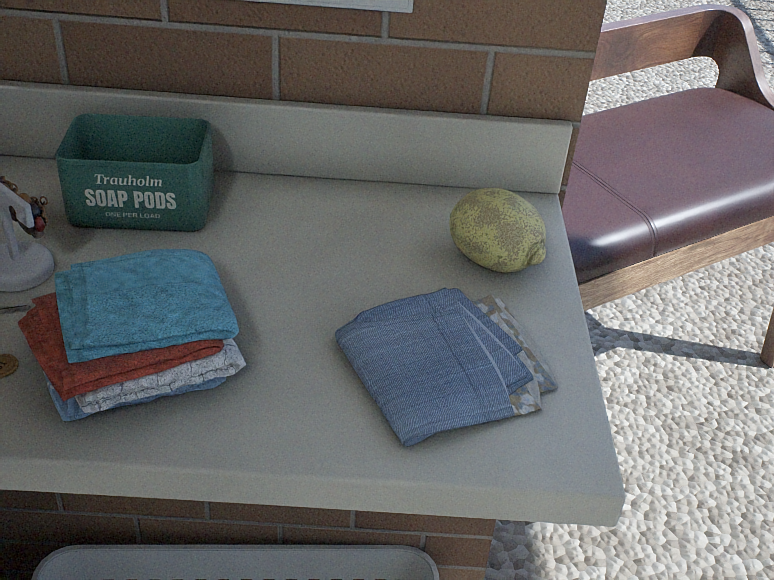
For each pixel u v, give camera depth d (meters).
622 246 1.565
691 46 2.048
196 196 0.858
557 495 0.661
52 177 0.943
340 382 0.734
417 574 1.382
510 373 0.734
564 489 0.663
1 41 0.909
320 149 0.954
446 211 0.941
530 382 0.739
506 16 0.879
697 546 1.743
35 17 0.893
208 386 0.717
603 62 1.930
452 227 0.852
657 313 2.293
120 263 0.740
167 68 0.921
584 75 0.914
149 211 0.864
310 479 0.658
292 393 0.721
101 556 1.346
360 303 0.815
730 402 2.058
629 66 1.979
